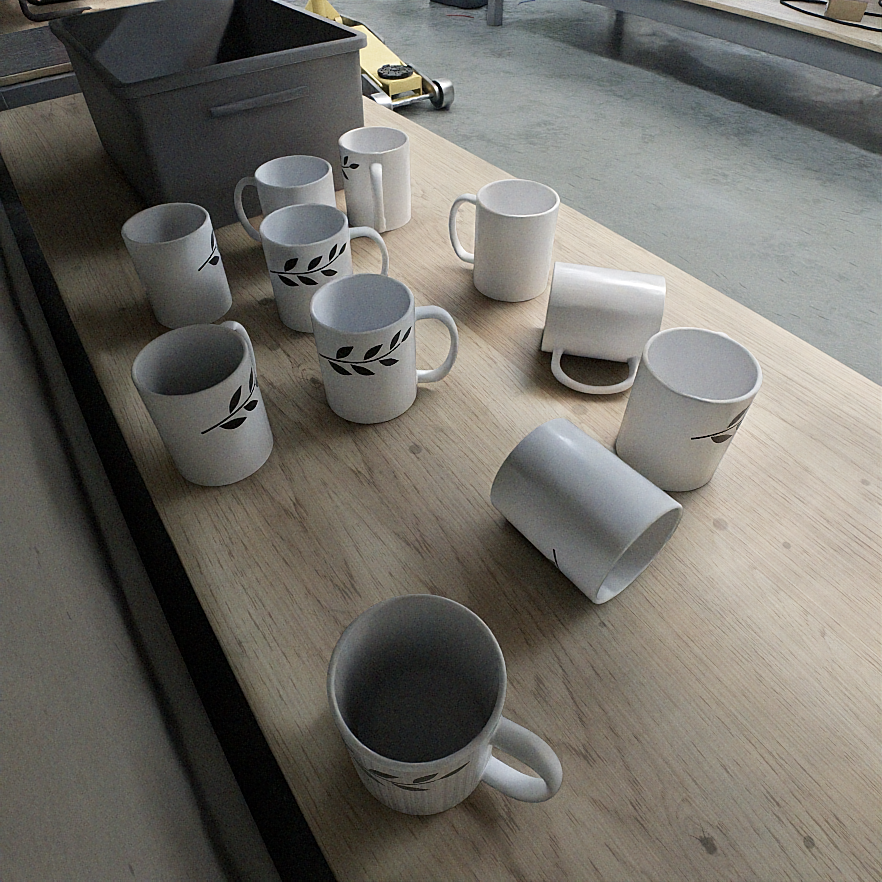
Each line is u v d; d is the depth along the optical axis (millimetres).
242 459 460
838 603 396
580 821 313
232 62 632
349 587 409
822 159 1473
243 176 721
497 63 1996
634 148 1506
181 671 568
